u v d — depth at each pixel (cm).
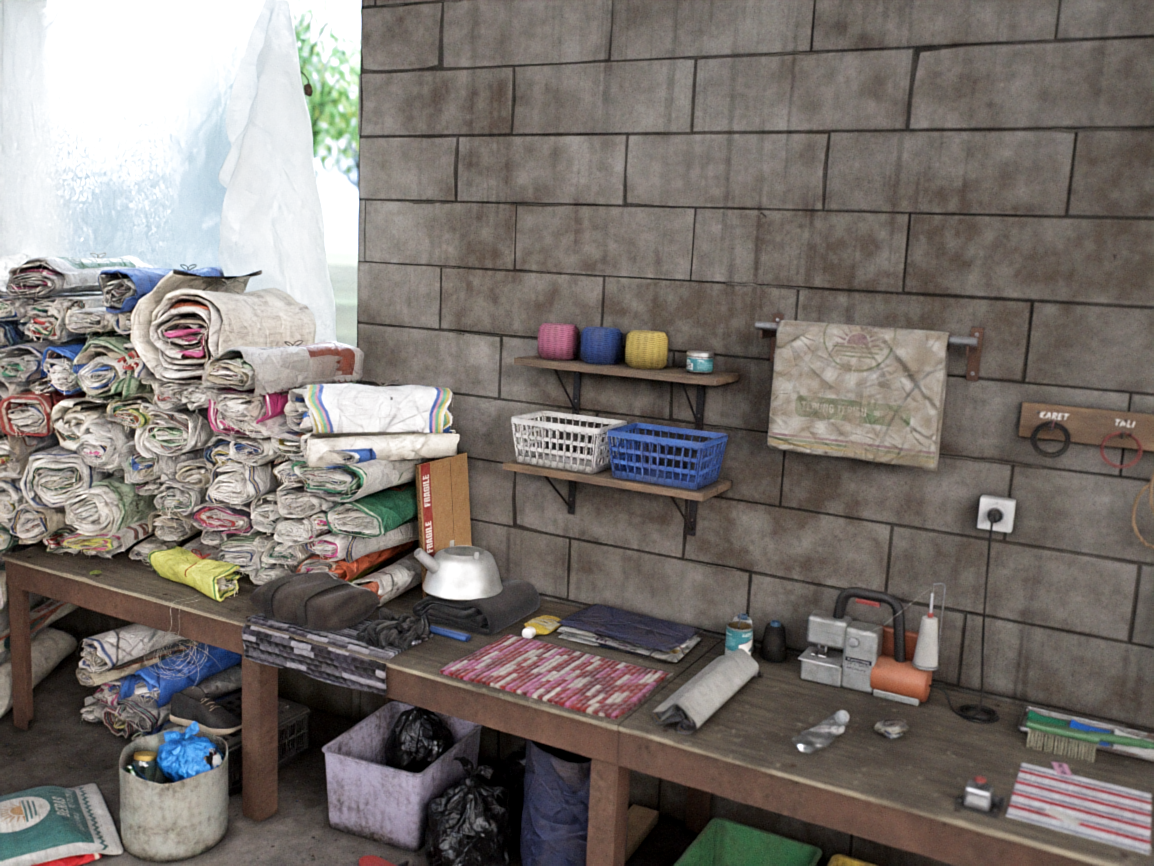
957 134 275.7
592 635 312.0
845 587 304.8
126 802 304.5
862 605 303.2
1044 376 273.1
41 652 422.0
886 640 290.3
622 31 316.4
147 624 341.3
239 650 322.6
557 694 275.3
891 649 290.0
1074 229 265.6
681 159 312.6
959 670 292.8
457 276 355.0
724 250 309.6
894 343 274.5
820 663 290.2
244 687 324.4
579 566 346.5
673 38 309.1
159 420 345.6
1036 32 264.1
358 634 305.5
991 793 226.8
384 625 300.3
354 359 359.6
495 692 277.5
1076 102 261.9
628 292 325.8
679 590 330.3
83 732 381.7
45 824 308.4
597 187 326.4
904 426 275.4
